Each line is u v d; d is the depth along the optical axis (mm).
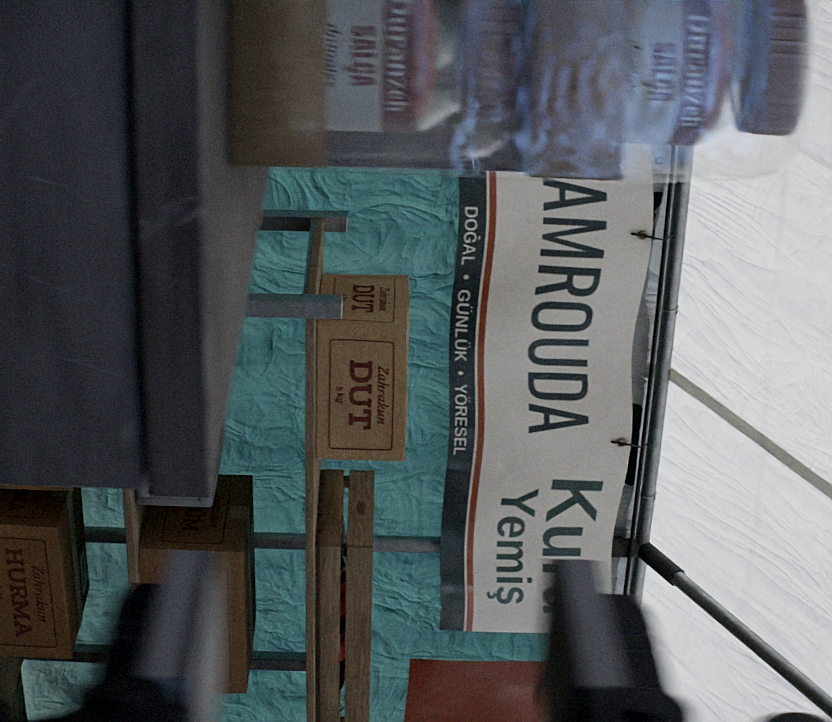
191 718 207
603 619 222
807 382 3610
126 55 511
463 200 3827
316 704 3739
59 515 3566
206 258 540
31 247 539
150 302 544
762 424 3801
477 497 4186
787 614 3884
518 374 4038
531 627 4376
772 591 3912
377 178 3887
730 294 3796
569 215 3847
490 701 4498
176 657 210
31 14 503
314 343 3257
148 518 3631
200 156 521
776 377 3711
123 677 203
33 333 554
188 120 516
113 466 578
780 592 3881
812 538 3738
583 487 4165
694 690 4261
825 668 3792
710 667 4185
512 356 4007
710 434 3999
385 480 4241
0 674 3840
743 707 4090
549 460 4144
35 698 4583
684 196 3833
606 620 222
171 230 533
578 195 3827
